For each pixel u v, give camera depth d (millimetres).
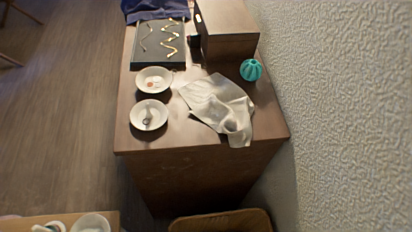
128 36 868
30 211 1239
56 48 2024
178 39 872
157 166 725
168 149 625
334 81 476
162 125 659
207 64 815
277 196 794
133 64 774
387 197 353
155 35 875
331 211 500
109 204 1315
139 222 1277
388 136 349
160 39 864
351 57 420
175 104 705
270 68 796
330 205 504
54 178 1364
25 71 1836
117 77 1881
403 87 318
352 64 419
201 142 640
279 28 705
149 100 687
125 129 641
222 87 721
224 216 861
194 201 1094
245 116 665
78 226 561
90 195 1332
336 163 482
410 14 299
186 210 1215
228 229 1084
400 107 325
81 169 1417
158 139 633
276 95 765
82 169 1418
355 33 403
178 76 771
